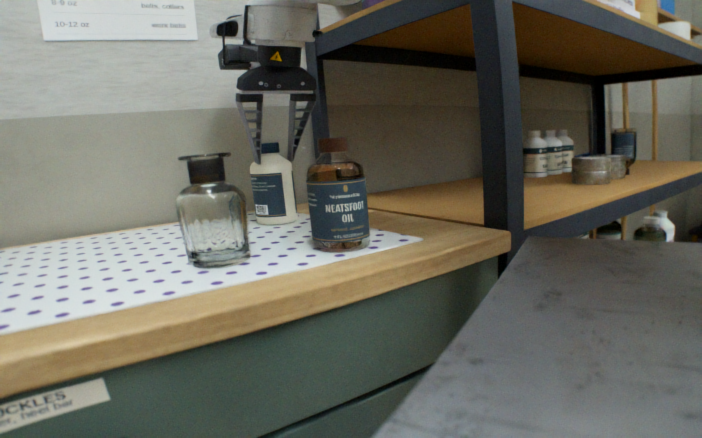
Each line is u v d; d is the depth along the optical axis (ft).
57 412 0.826
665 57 3.481
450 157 3.546
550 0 1.724
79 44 1.958
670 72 4.074
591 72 4.469
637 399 0.523
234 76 2.451
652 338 0.683
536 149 3.315
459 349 0.734
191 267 1.346
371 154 3.081
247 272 1.266
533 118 4.194
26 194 1.907
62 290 1.139
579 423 0.491
